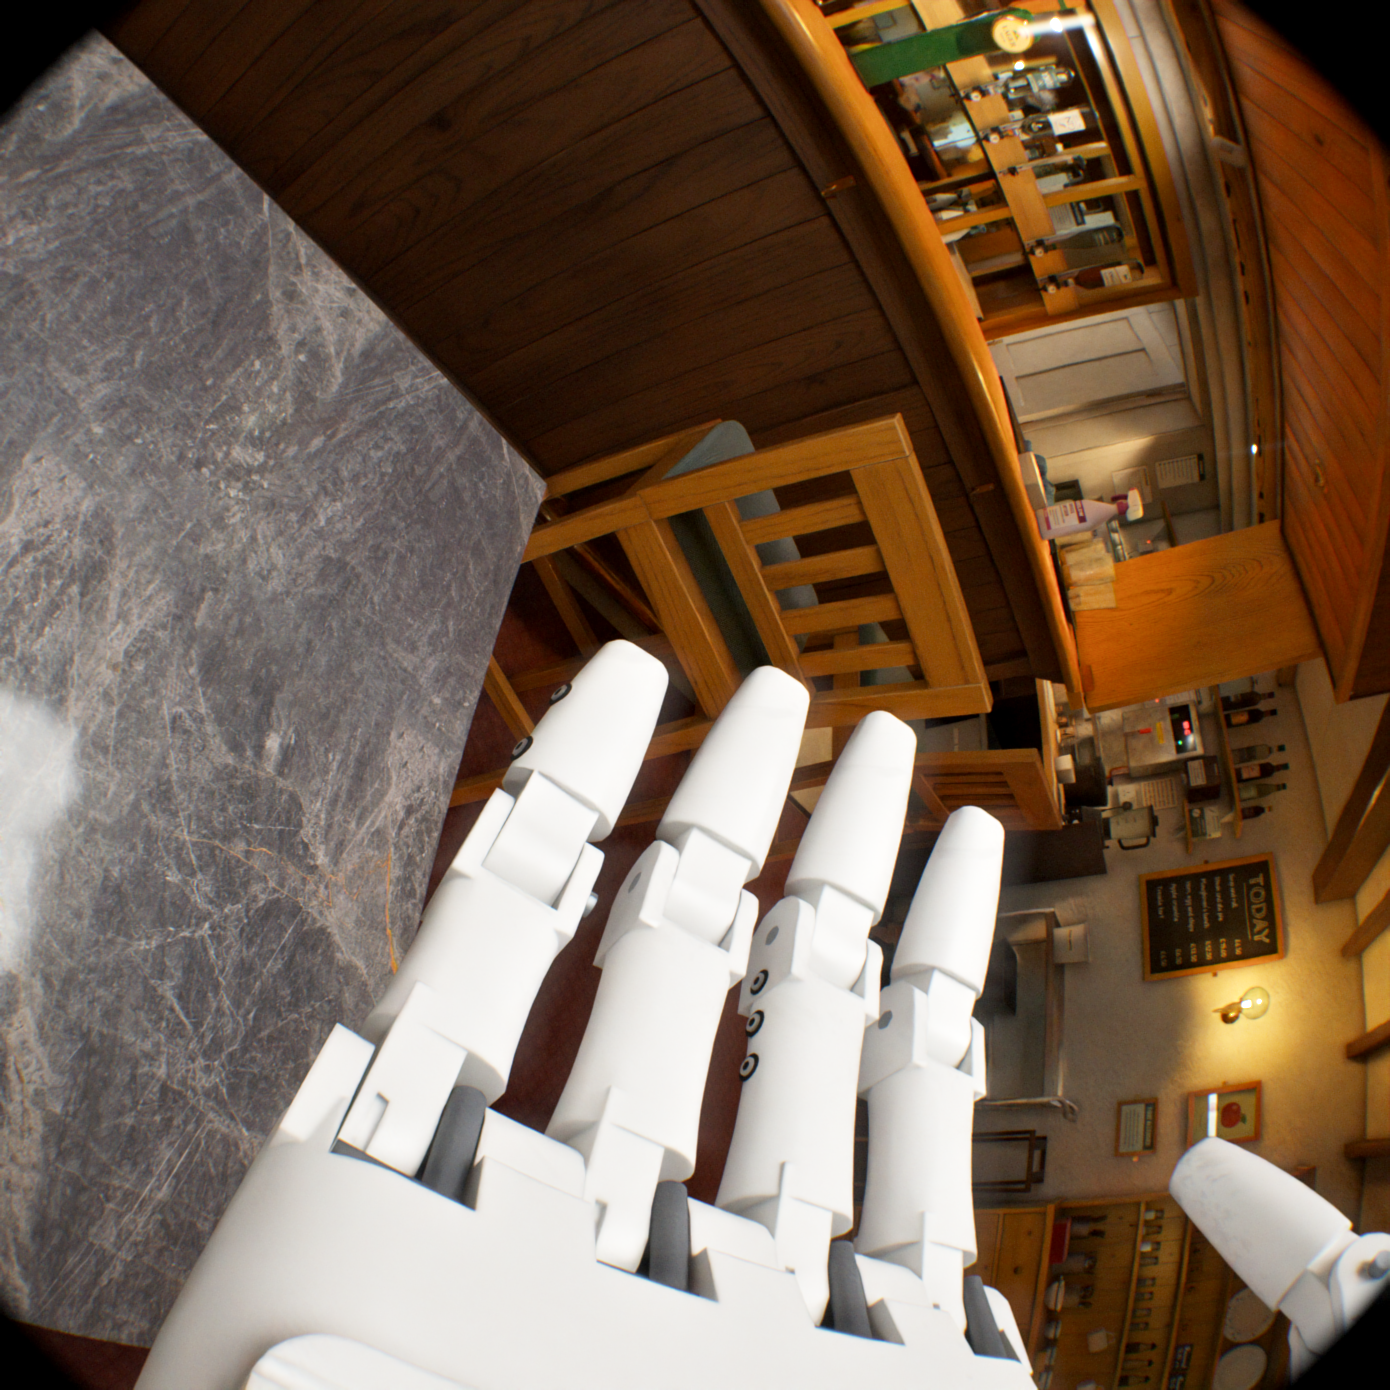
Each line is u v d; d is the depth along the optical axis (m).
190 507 0.470
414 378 0.676
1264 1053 2.512
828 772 1.588
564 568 2.035
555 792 0.090
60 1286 0.265
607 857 1.996
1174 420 3.471
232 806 0.475
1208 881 3.020
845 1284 0.061
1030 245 2.550
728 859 0.100
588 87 1.007
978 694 0.973
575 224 1.254
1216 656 1.972
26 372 0.351
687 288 1.358
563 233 1.272
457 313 1.445
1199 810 3.111
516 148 1.116
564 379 1.582
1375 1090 2.003
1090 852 3.137
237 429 0.508
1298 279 1.108
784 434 1.629
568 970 1.795
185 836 0.440
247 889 0.473
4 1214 0.255
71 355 0.382
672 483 0.989
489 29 0.896
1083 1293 2.286
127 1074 0.363
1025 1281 2.253
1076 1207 2.629
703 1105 2.159
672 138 1.086
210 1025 0.424
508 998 0.071
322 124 1.048
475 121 1.066
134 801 0.412
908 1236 0.073
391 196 1.200
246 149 1.073
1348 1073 2.220
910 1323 0.056
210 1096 0.409
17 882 0.331
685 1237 0.058
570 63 0.966
